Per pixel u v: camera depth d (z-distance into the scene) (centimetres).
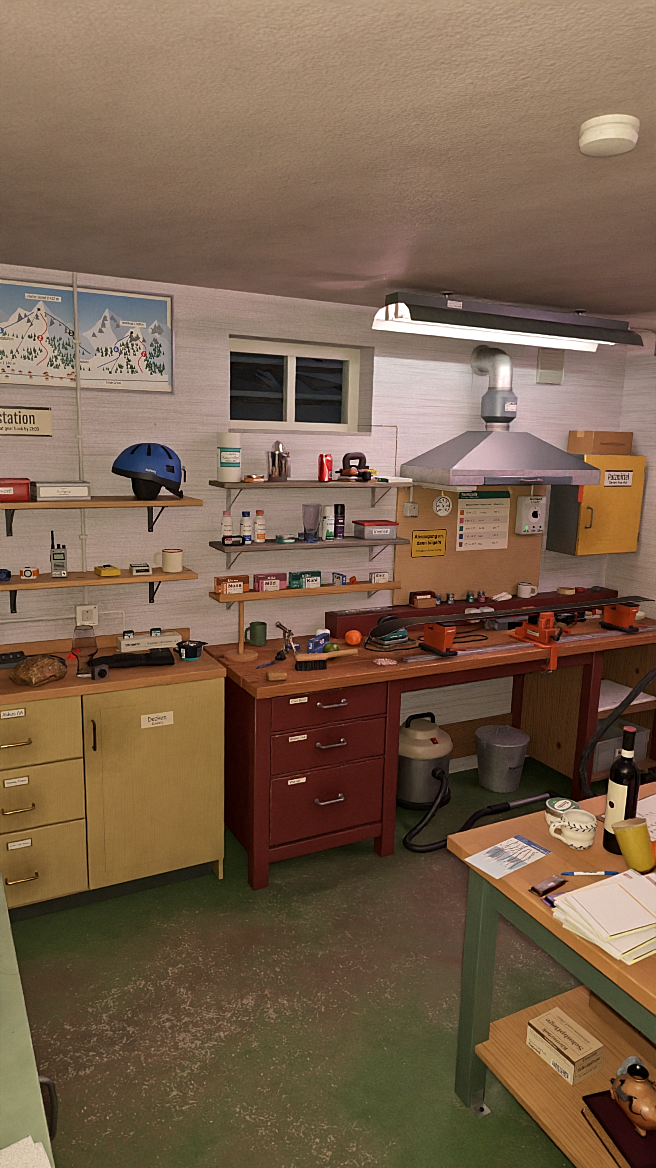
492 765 394.0
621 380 423.8
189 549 327.7
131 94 133.8
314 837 316.7
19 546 296.2
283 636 329.0
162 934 278.0
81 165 170.6
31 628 303.8
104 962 262.6
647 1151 172.0
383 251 242.1
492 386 365.3
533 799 384.1
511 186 176.7
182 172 173.4
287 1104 208.9
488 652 340.4
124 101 136.7
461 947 275.4
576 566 433.8
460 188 179.1
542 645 349.0
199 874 314.1
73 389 293.5
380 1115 206.3
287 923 286.2
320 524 354.3
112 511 310.0
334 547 359.9
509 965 266.7
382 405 357.9
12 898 273.2
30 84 131.0
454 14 105.8
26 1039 115.6
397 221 208.0
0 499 271.6
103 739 277.7
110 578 295.3
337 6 104.6
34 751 267.3
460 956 270.6
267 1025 236.6
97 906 293.3
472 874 200.2
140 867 293.8
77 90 132.8
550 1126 182.4
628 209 191.7
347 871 321.5
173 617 329.9
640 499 414.3
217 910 292.9
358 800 321.9
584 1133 180.8
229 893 303.9
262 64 121.6
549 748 405.3
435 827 359.9
